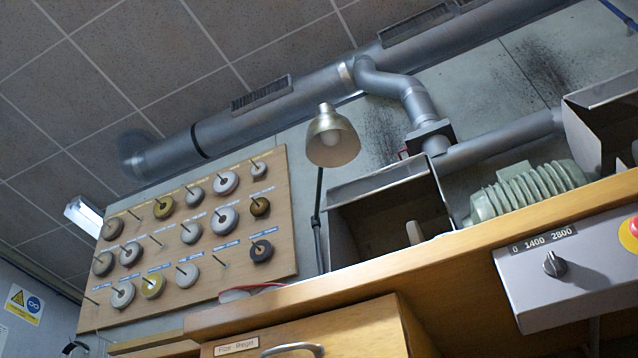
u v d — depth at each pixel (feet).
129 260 6.743
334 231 3.923
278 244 5.611
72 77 8.439
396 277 2.375
